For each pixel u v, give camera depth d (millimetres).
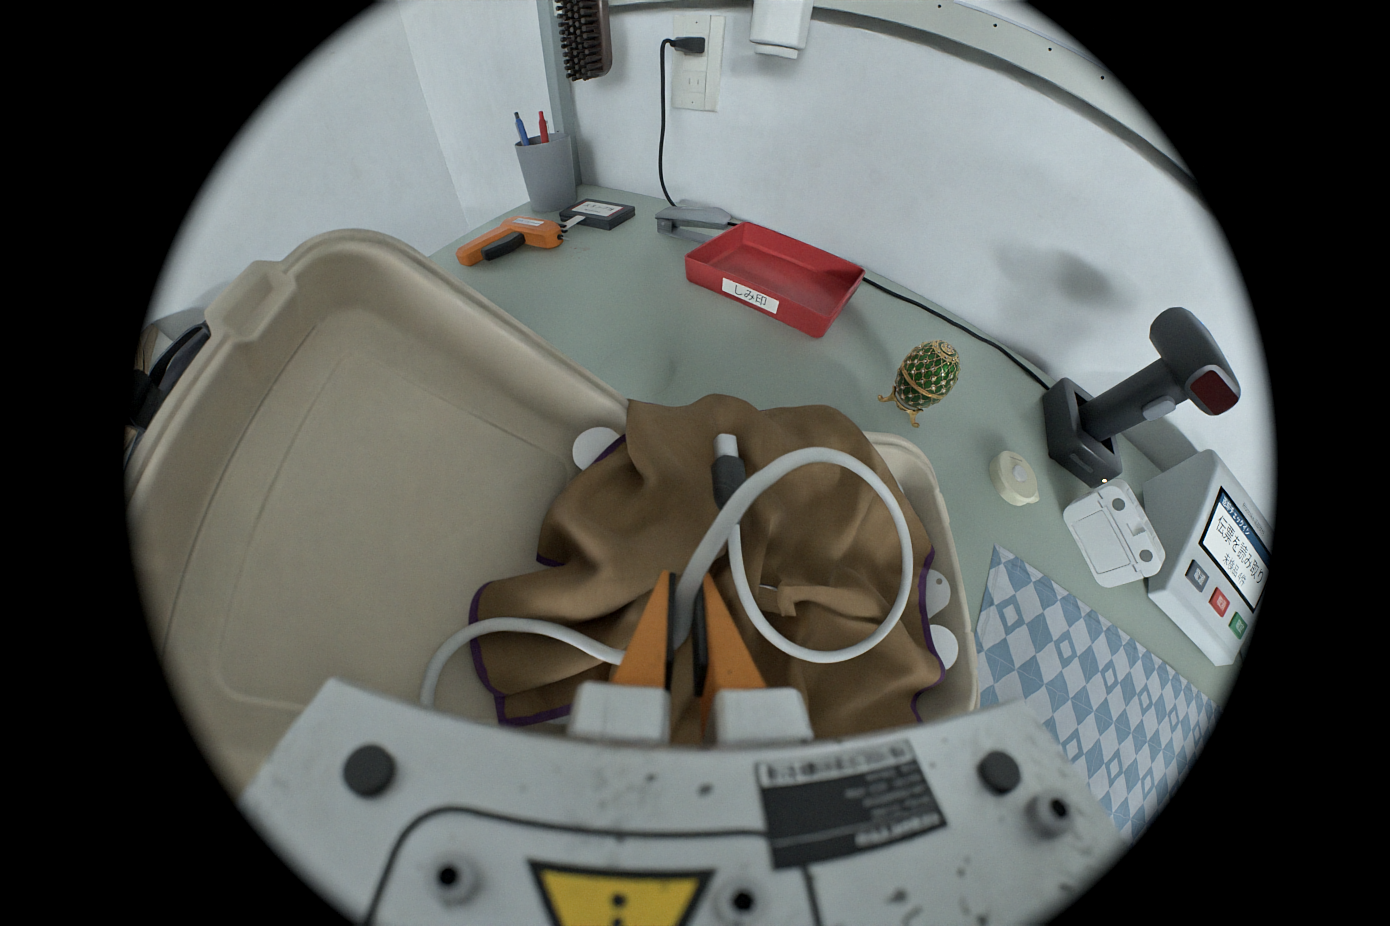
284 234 386
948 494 247
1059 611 201
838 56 220
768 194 400
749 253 386
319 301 84
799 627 155
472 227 778
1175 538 192
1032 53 116
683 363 291
